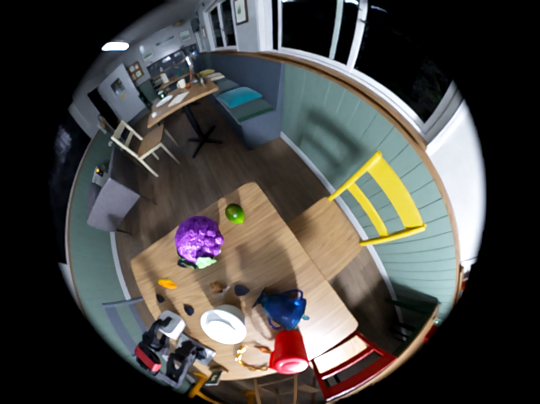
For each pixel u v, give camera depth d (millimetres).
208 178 1316
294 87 808
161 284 295
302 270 327
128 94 1416
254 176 1304
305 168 1324
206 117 1771
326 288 299
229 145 1482
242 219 363
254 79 1068
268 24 449
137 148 1688
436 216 269
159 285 296
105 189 542
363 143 612
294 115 1047
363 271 893
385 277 787
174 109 732
